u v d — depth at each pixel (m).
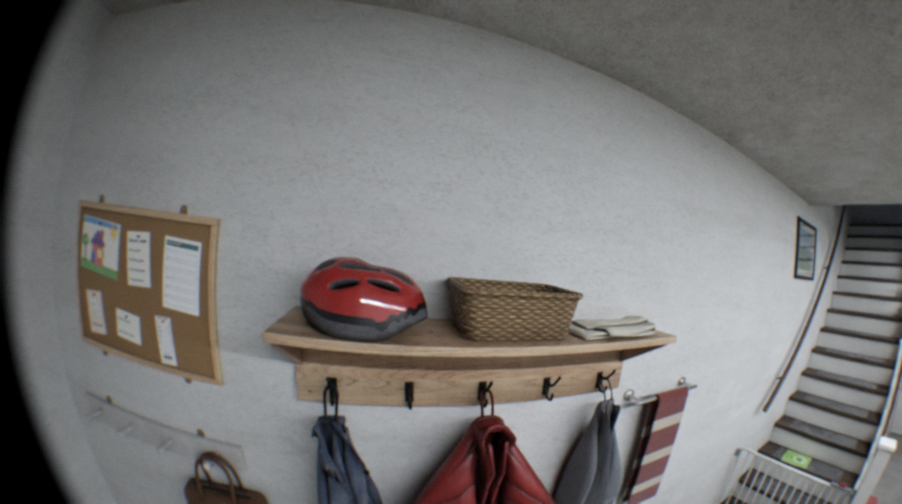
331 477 0.482
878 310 1.859
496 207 0.801
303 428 0.588
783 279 1.609
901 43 0.289
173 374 0.409
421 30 0.689
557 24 0.714
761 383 1.572
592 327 0.750
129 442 0.275
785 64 0.613
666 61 0.792
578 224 0.907
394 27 0.657
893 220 2.339
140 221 0.372
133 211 0.355
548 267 0.870
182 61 0.390
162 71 0.358
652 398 0.980
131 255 0.357
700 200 1.160
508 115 0.806
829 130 0.836
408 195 0.707
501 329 0.617
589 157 0.919
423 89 0.706
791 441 1.642
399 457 0.696
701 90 0.899
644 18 0.628
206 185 0.479
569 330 0.754
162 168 0.407
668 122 1.074
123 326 0.331
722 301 1.260
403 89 0.685
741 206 1.317
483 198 0.786
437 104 0.724
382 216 0.683
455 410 0.765
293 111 0.571
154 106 0.366
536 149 0.844
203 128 0.459
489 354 0.571
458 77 0.742
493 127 0.790
